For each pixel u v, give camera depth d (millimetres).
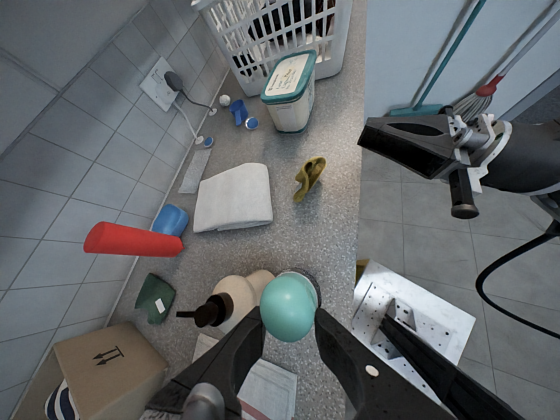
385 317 501
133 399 242
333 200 302
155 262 422
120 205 403
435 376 259
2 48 236
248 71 484
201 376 69
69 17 293
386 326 462
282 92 310
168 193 521
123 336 328
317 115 403
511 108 797
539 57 616
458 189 113
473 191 108
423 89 835
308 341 234
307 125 399
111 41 347
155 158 471
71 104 306
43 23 268
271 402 216
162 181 500
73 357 255
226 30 377
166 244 328
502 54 637
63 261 321
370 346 488
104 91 348
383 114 1029
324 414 197
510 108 802
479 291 192
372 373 67
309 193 327
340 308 234
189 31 518
